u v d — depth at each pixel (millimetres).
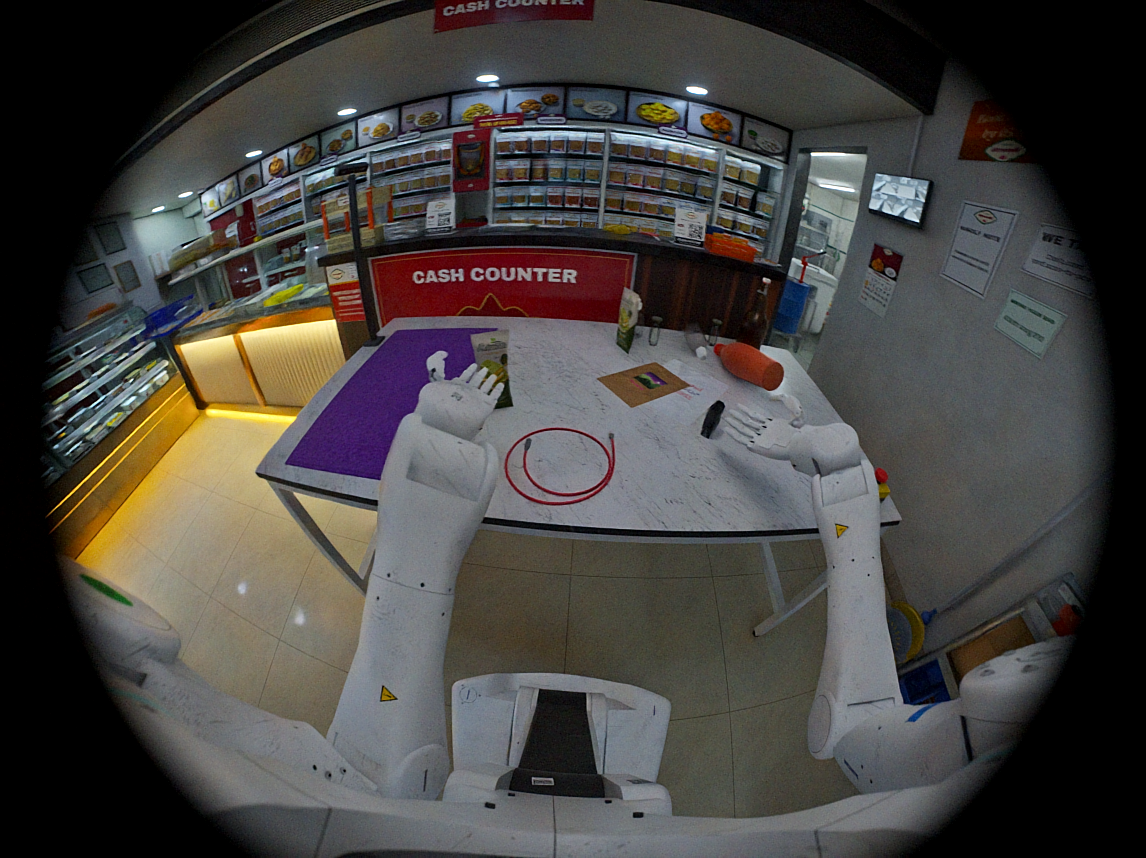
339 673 838
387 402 762
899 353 1250
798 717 791
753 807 545
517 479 618
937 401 989
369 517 1411
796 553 1391
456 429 335
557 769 302
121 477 936
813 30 494
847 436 386
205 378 1663
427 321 1147
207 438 1628
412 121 1879
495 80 1602
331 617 1004
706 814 557
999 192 418
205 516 1152
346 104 1367
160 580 759
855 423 1658
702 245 1131
